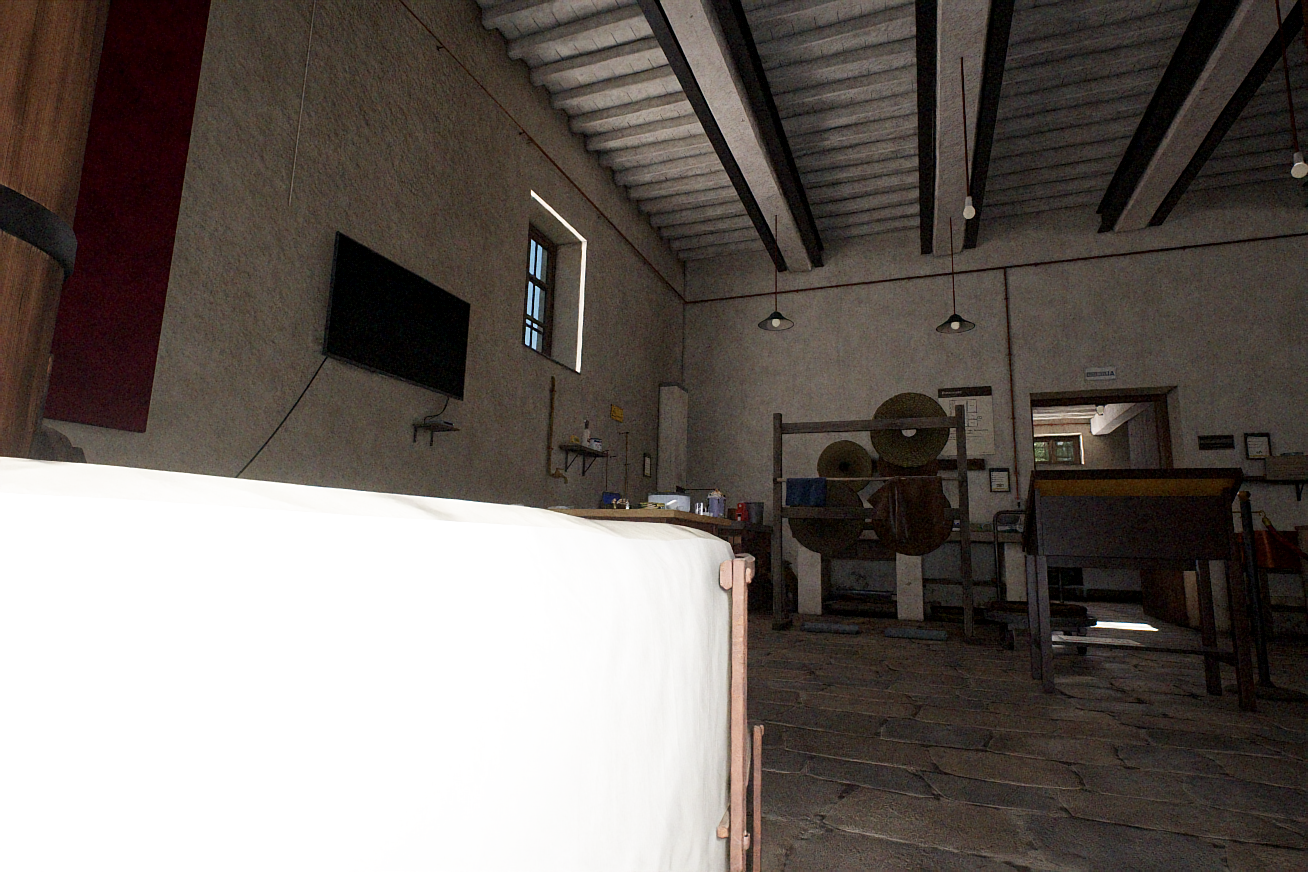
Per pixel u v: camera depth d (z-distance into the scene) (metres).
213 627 0.181
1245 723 2.531
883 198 6.717
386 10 3.722
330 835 0.201
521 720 0.272
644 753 0.361
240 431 2.845
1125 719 2.540
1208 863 1.341
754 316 7.929
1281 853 1.394
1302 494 5.838
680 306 8.169
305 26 3.218
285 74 3.107
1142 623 6.507
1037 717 2.546
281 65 3.089
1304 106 5.286
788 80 5.012
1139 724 2.469
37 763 0.150
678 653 0.412
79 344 2.254
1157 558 3.234
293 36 3.154
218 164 2.793
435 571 0.243
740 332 7.961
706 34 4.240
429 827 0.231
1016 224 7.035
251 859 0.183
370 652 0.217
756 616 6.128
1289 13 4.120
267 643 0.191
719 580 0.524
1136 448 7.485
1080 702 2.816
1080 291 6.718
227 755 0.180
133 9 2.446
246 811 0.183
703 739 0.457
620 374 6.469
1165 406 6.590
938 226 6.620
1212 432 6.141
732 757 0.454
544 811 0.282
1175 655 4.332
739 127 5.163
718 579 0.521
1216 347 6.234
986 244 7.112
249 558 0.193
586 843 0.307
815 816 1.530
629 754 0.346
